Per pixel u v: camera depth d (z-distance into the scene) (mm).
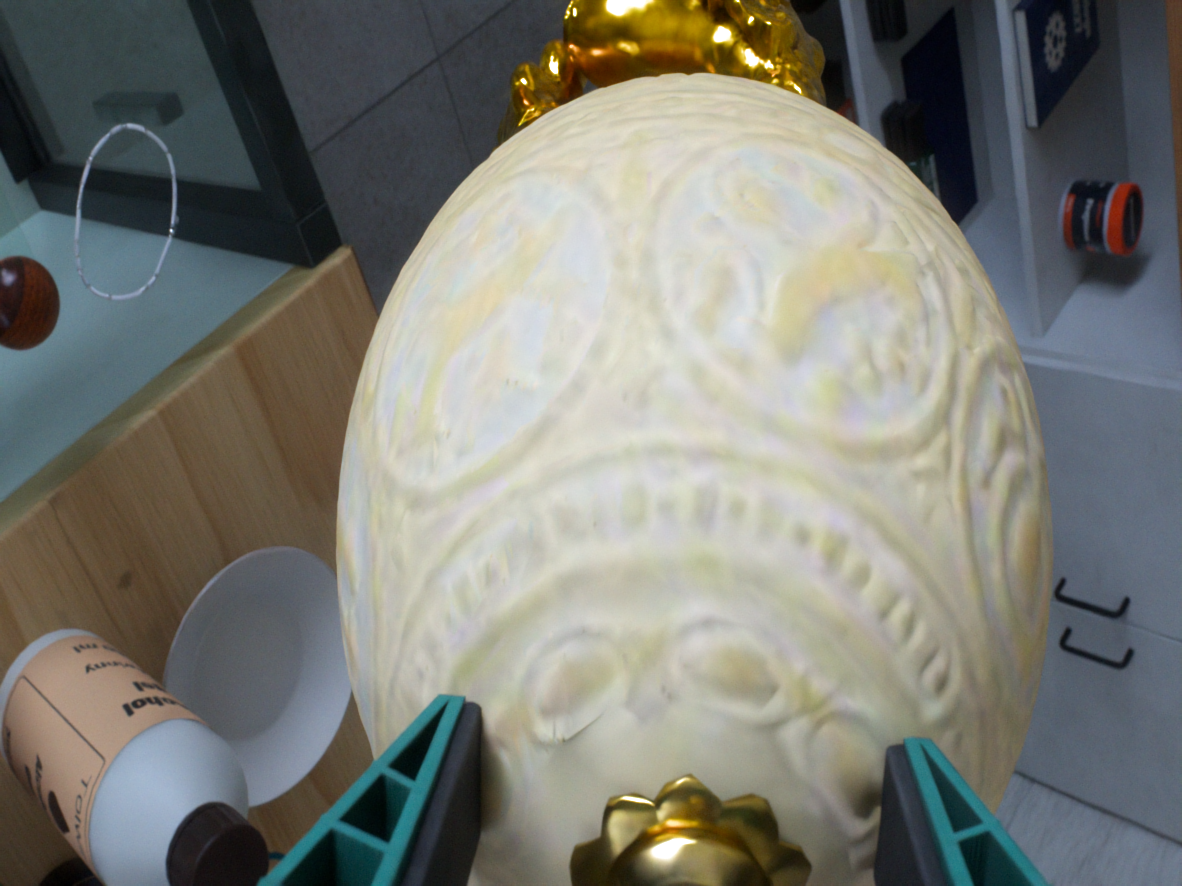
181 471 569
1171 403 1725
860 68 1874
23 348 489
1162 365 1737
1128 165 2026
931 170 1949
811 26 2197
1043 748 2274
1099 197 1814
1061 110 1816
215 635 585
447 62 1760
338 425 628
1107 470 1861
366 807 112
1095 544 1949
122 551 554
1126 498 1861
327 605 617
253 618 599
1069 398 1846
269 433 599
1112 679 2065
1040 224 1818
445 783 115
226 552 592
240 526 595
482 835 133
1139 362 1759
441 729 123
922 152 1933
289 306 598
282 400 602
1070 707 2170
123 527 552
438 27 1740
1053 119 1801
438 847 108
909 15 1951
